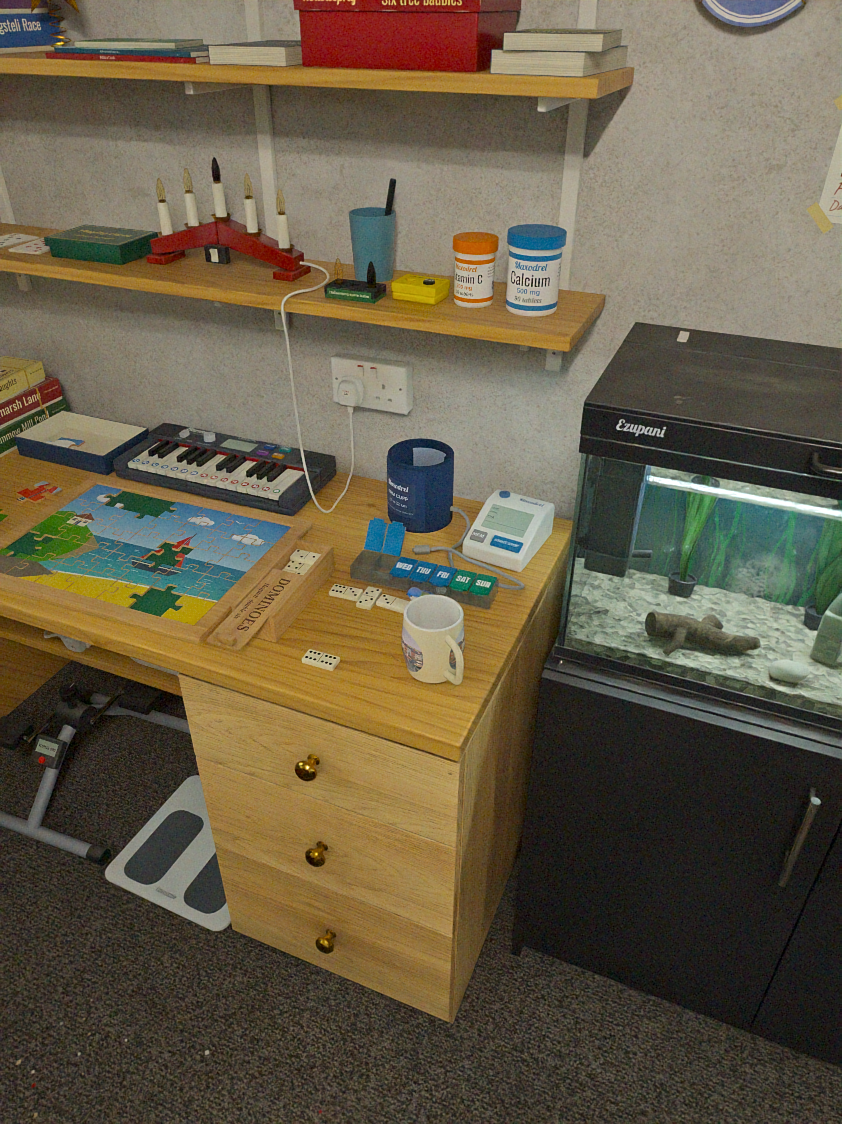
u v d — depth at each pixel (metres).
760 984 1.307
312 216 1.366
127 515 1.440
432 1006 1.419
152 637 1.183
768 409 0.938
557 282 1.135
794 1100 1.365
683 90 1.073
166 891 1.653
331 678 1.113
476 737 1.114
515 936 1.501
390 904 1.302
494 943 1.590
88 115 1.431
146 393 1.715
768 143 1.067
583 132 1.133
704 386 0.993
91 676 2.209
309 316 1.467
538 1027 1.461
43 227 1.595
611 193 1.171
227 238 1.299
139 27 1.314
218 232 1.300
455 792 1.096
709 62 1.047
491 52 0.955
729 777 1.113
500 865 1.565
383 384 1.443
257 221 1.410
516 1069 1.403
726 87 1.054
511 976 1.536
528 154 1.187
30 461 1.628
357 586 1.287
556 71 0.935
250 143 1.342
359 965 1.445
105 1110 1.350
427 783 1.109
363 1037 1.446
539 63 0.939
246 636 1.115
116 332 1.660
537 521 1.334
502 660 1.145
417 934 1.317
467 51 0.972
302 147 1.312
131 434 1.683
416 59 0.997
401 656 1.151
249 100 1.306
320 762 1.179
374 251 1.252
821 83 1.014
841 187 1.060
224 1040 1.441
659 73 1.074
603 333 1.279
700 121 1.084
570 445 1.399
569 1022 1.468
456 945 1.327
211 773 1.308
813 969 1.242
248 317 1.519
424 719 1.051
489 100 1.170
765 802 1.111
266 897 1.448
